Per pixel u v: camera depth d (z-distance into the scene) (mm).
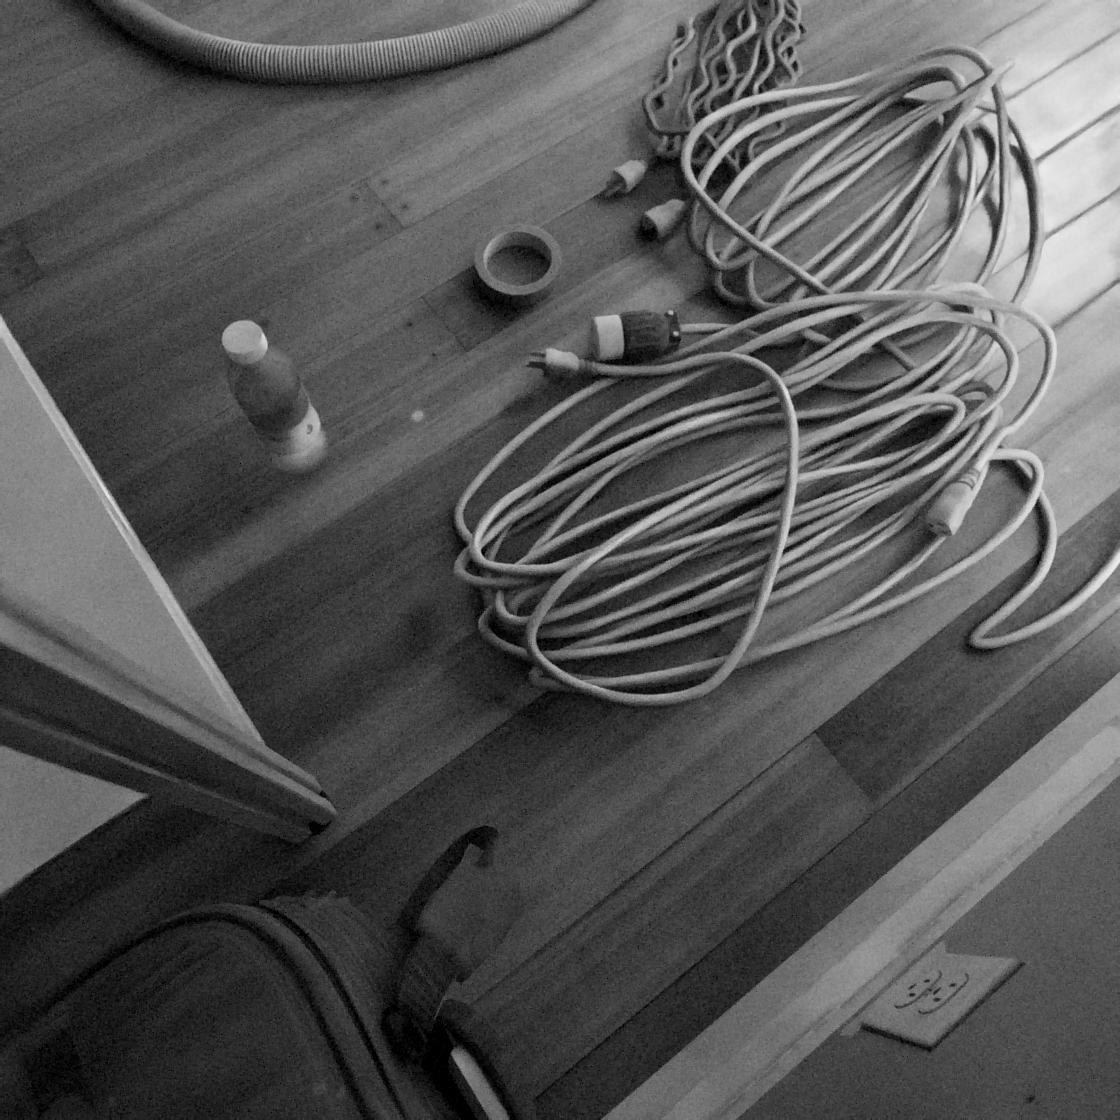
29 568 693
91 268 1071
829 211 1122
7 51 1188
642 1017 804
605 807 867
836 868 851
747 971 819
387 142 1146
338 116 1160
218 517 964
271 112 1160
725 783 877
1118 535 976
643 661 917
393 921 828
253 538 956
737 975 818
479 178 1129
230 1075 458
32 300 1054
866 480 978
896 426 980
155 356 1031
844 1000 645
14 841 624
